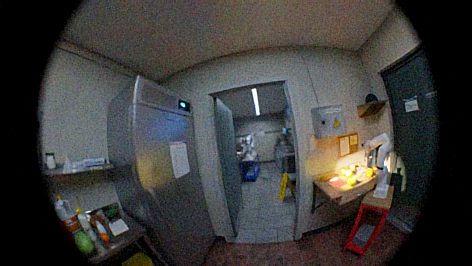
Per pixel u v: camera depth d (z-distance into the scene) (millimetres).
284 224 1274
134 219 499
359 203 739
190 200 868
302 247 721
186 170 932
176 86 1343
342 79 922
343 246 386
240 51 1184
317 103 991
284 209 1676
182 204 752
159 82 1433
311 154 946
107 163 542
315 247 635
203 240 803
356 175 653
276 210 1707
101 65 476
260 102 3559
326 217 855
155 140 653
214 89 1203
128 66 846
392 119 530
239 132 5970
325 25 634
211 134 1179
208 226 991
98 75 472
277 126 5600
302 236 884
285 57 1079
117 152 538
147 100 609
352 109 885
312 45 1007
